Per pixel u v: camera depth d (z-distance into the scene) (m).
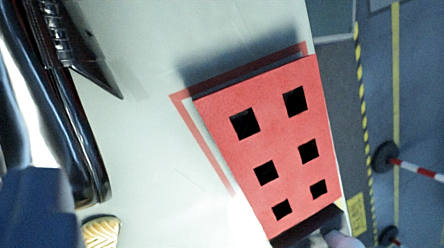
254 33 0.232
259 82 0.222
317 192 0.345
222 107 0.217
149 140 0.234
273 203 0.300
